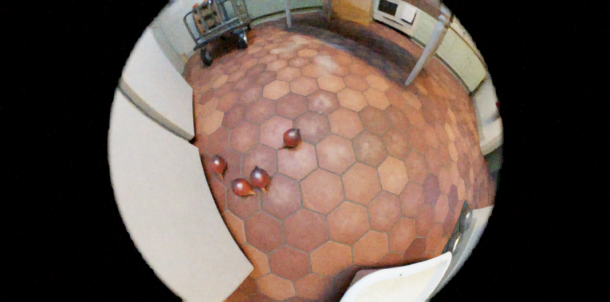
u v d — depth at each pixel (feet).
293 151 1.530
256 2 3.306
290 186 1.366
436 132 1.532
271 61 2.411
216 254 0.629
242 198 1.320
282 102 1.854
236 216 1.229
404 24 3.447
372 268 0.878
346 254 1.012
